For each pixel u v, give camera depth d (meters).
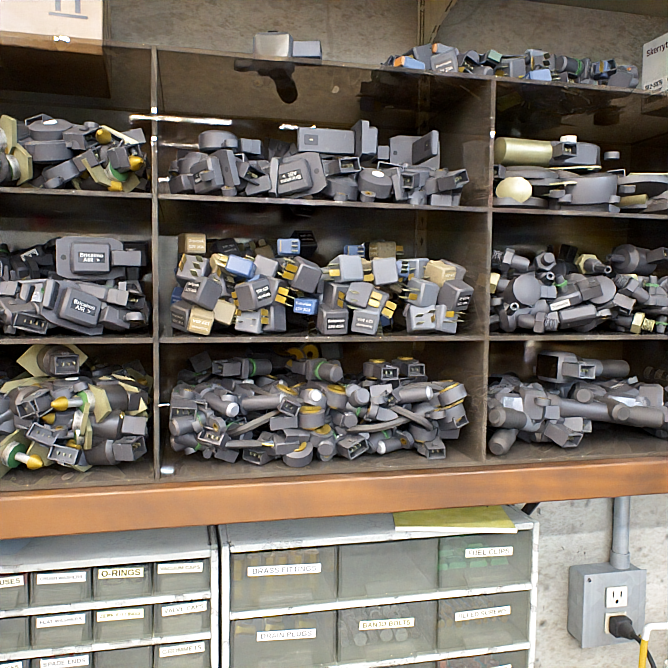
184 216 0.827
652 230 0.981
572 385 0.799
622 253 0.794
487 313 0.750
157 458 0.703
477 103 0.778
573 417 0.739
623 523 0.972
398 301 0.837
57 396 0.611
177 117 0.817
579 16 0.930
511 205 0.709
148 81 0.806
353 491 0.640
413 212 0.763
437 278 0.680
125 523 0.593
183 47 0.813
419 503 0.656
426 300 0.677
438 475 0.659
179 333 0.835
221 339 0.848
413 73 0.672
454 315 0.689
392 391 0.671
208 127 0.826
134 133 0.635
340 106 0.862
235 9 0.823
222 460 0.698
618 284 0.728
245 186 0.628
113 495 0.589
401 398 0.676
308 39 0.846
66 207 0.724
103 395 0.607
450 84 0.700
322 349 0.827
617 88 0.728
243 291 0.629
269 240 0.853
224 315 0.640
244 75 0.831
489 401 0.716
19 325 0.594
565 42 0.928
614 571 0.966
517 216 0.749
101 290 0.608
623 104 0.955
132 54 0.800
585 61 0.716
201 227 0.833
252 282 0.625
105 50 0.643
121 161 0.598
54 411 0.610
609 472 0.703
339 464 0.688
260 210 0.779
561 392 0.821
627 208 0.752
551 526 0.977
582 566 0.982
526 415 0.722
